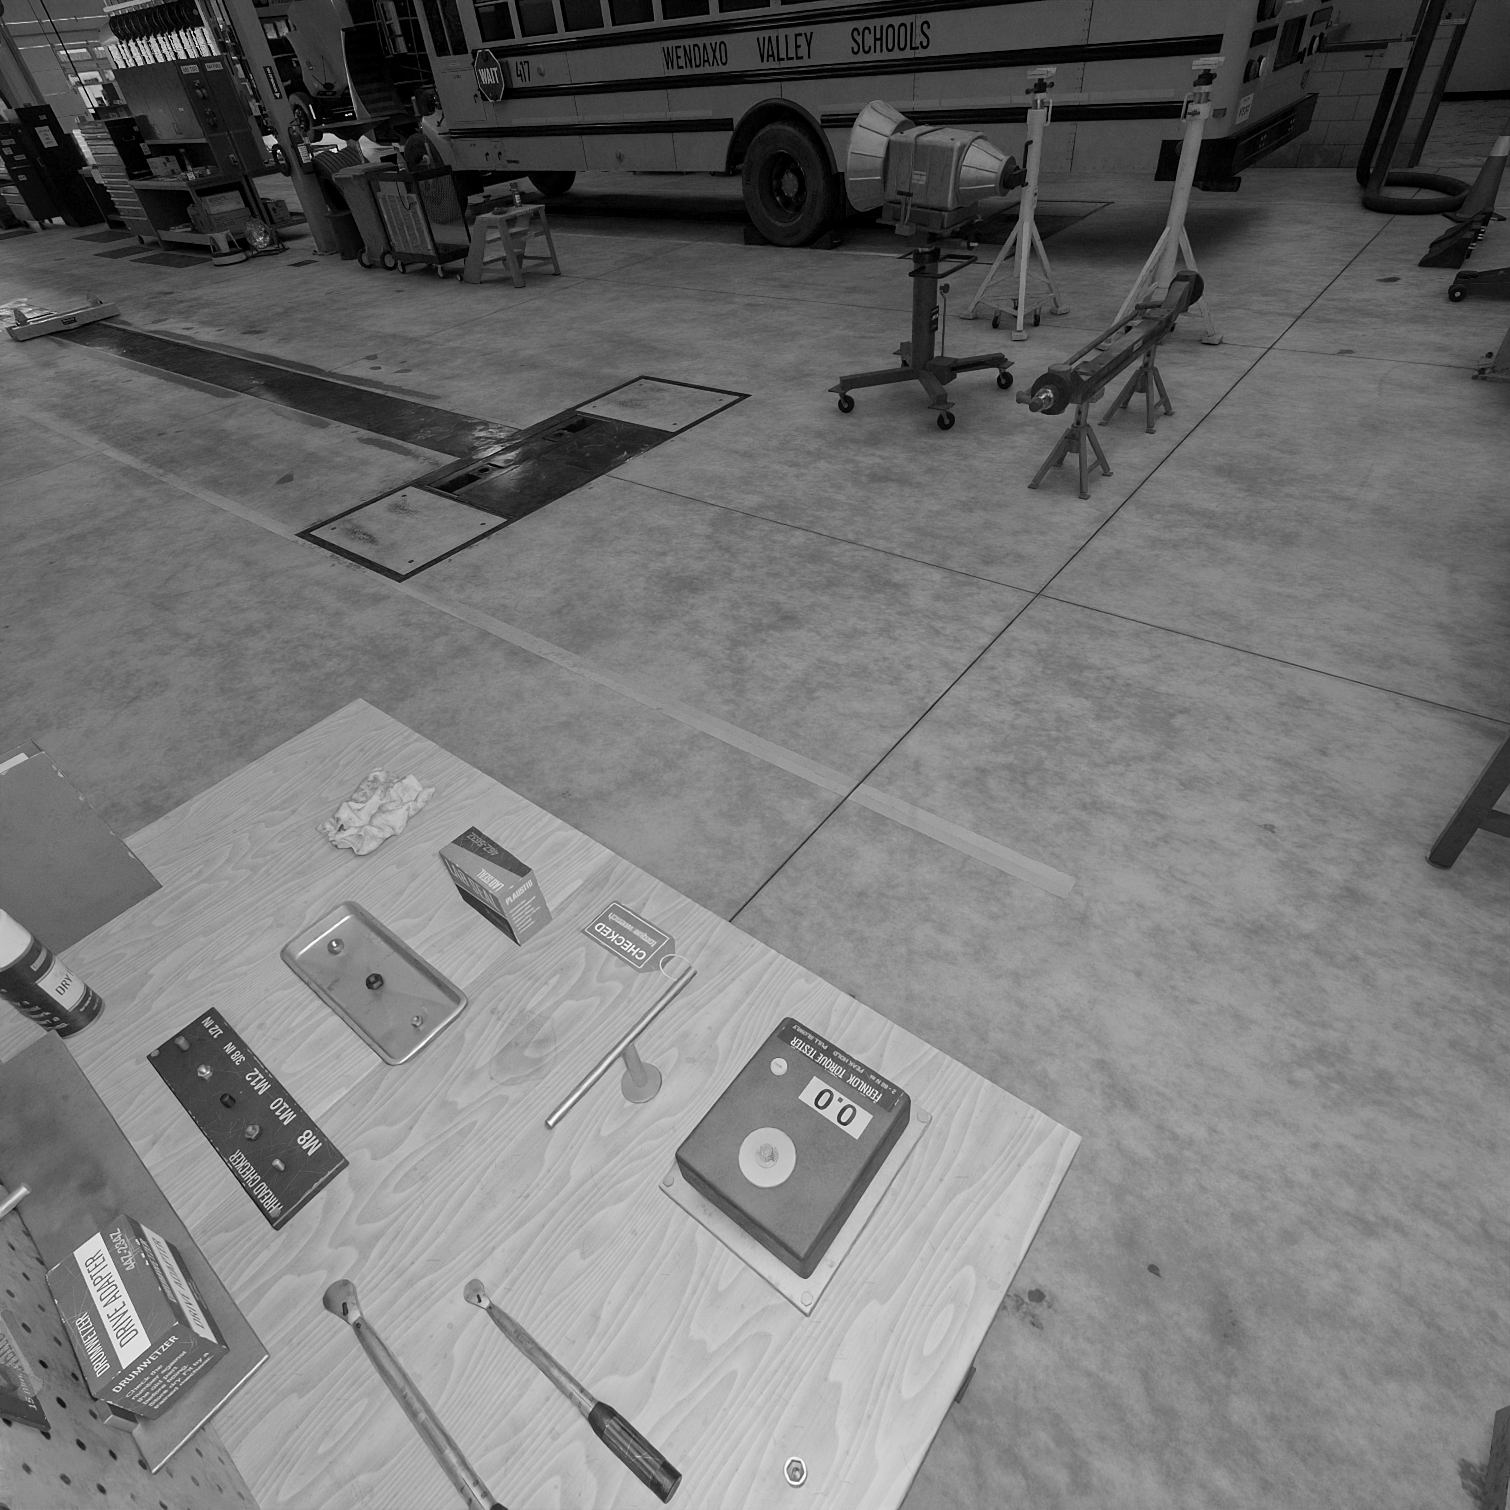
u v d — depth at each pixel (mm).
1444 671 2774
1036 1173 892
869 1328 802
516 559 3987
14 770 1119
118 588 4153
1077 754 2644
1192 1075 1855
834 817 2540
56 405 6701
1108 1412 1437
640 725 2959
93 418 6341
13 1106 868
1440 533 3402
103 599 4079
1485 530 3387
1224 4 5522
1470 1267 1543
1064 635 3122
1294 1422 1405
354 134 9410
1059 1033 1957
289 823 1413
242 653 3579
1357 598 3123
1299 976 2008
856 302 6758
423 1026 1092
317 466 5149
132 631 3813
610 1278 855
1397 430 4133
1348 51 8370
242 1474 764
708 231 9524
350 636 3600
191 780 2965
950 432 4629
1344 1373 1447
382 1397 797
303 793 1468
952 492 4083
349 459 5187
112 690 3456
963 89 6727
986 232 8190
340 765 1516
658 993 1100
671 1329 817
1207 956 2071
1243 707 2735
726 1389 777
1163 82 5938
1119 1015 1977
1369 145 7743
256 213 11394
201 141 10762
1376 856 2247
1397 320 5286
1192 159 4812
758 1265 840
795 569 3671
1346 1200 1644
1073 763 2616
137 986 1188
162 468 5381
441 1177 947
